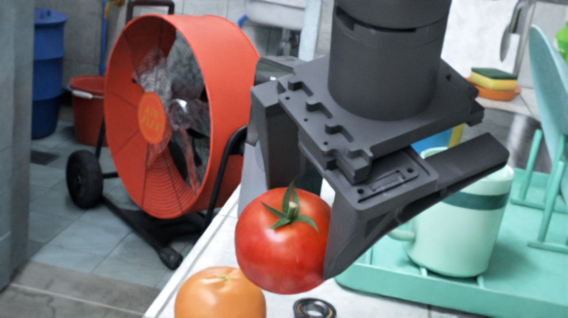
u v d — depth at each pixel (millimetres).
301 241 401
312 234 405
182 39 2063
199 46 2059
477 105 380
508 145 1329
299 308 547
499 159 376
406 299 581
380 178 356
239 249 415
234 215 706
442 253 607
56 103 3170
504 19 1526
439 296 574
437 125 365
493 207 594
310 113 373
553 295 620
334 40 351
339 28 341
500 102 1396
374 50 333
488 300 568
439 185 362
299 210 419
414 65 339
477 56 1537
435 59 347
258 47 3160
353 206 342
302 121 368
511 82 1401
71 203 2564
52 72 3078
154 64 2423
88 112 3085
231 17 3143
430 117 364
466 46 1539
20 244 2088
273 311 546
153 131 2240
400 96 351
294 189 427
